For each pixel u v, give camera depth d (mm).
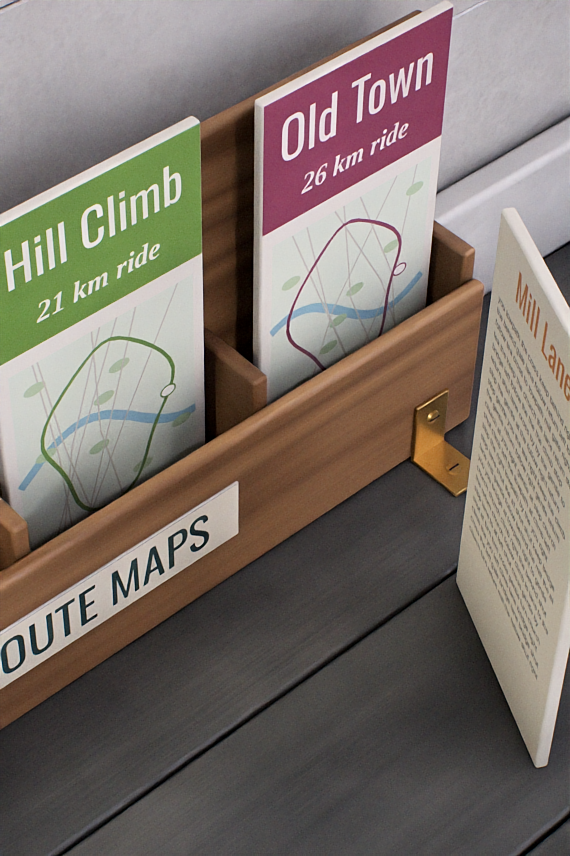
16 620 775
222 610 860
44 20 713
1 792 795
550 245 1015
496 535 799
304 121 762
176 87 782
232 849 779
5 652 780
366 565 878
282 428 830
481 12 896
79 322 750
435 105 816
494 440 779
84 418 786
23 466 776
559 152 971
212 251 809
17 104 728
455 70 907
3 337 725
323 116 768
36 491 791
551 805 795
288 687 834
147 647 845
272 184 770
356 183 808
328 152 783
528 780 803
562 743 816
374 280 859
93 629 817
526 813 792
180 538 821
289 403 826
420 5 861
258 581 871
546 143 973
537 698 786
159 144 724
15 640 780
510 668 814
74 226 717
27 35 712
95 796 794
